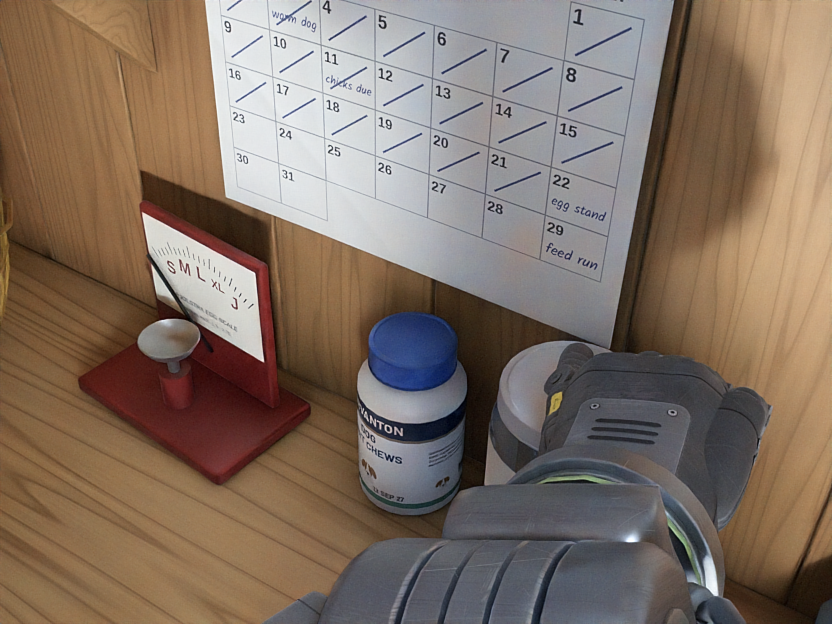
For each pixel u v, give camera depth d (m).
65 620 0.591
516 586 0.196
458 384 0.616
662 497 0.259
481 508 0.247
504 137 0.533
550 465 0.270
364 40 0.551
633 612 0.184
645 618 0.184
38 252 0.881
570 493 0.243
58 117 0.759
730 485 0.303
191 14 0.626
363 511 0.659
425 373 0.590
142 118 0.705
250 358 0.699
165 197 0.738
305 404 0.719
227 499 0.665
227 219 0.712
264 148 0.638
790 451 0.549
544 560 0.202
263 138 0.634
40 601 0.601
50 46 0.720
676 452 0.300
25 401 0.734
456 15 0.510
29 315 0.811
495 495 0.250
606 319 0.556
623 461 0.265
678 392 0.325
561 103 0.503
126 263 0.813
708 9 0.447
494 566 0.203
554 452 0.278
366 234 0.628
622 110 0.487
